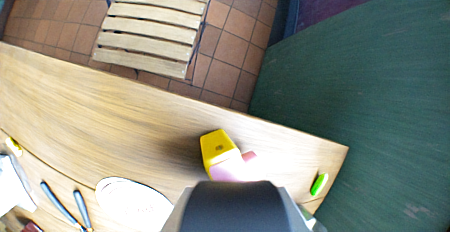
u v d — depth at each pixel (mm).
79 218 85
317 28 432
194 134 113
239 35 843
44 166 65
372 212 118
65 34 472
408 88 109
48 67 59
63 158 76
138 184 103
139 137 101
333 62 346
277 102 631
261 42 893
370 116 202
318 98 393
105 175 95
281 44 711
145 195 106
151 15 319
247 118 124
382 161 145
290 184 163
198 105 110
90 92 82
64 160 77
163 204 113
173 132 108
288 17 921
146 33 326
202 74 825
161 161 109
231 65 864
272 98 684
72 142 80
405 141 104
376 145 171
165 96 102
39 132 62
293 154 152
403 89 121
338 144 189
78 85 76
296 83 525
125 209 102
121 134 96
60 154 75
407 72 109
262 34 885
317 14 694
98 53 290
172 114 106
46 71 59
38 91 57
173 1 327
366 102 219
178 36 355
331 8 559
